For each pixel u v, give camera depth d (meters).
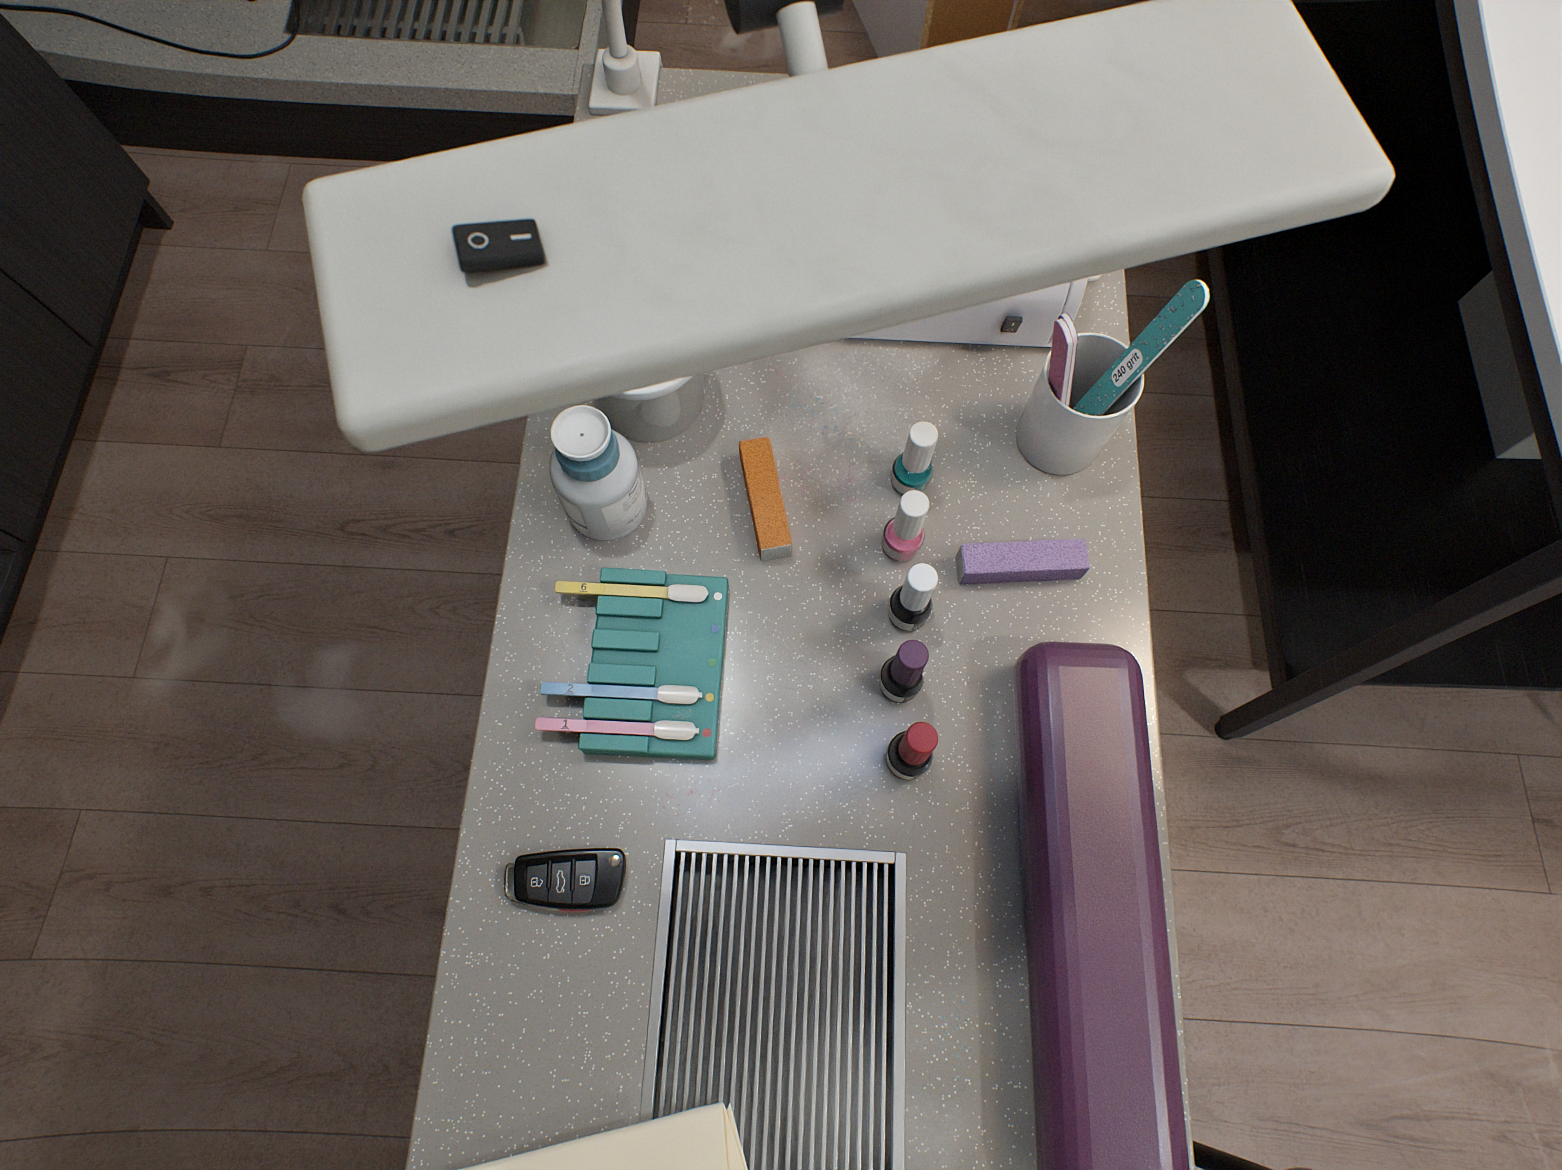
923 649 0.665
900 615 0.728
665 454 0.801
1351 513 1.383
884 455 0.804
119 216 1.623
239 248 1.775
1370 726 1.514
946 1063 0.653
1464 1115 1.339
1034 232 0.272
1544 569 0.870
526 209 0.272
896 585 0.766
